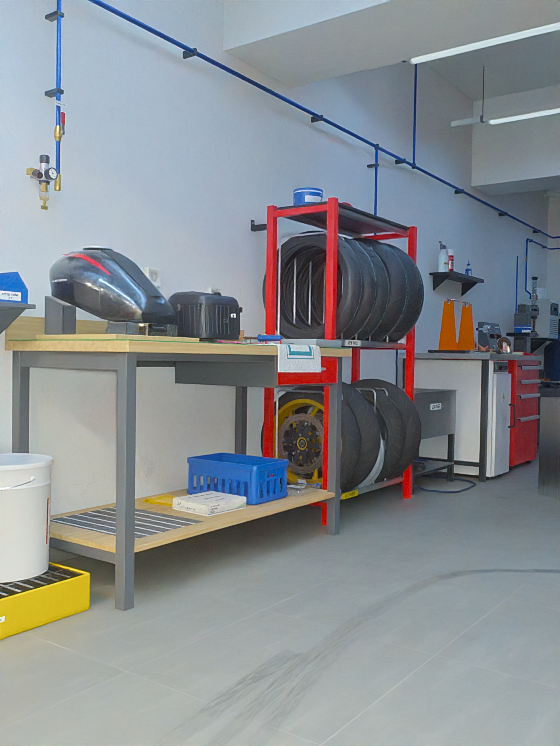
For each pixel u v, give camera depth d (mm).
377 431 3782
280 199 4089
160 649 2063
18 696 1766
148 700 1756
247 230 3855
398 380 5358
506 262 7227
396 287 3961
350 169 4706
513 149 6187
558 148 5974
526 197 7683
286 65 3823
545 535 3495
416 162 5497
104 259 2604
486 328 5362
